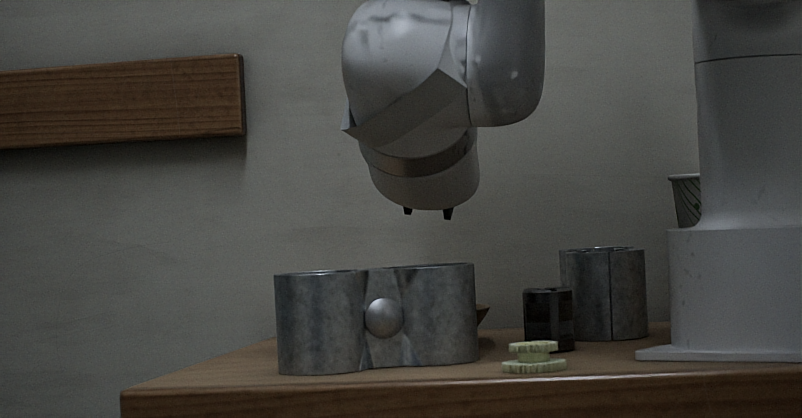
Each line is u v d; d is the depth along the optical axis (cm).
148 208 134.5
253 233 133.0
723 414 90.0
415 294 101.9
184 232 134.0
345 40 101.8
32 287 136.3
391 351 102.1
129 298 134.9
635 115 127.8
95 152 135.3
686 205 115.6
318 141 132.1
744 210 95.9
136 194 134.7
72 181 135.6
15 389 136.6
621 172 128.0
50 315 136.0
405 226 130.9
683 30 127.1
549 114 128.9
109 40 135.0
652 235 127.6
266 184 132.8
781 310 92.2
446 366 101.1
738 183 96.1
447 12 101.0
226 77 131.5
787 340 92.0
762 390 89.6
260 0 132.8
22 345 136.5
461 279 102.4
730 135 96.3
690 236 96.2
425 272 101.7
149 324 134.6
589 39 128.4
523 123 129.3
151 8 134.4
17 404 136.6
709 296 95.2
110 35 135.0
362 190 131.5
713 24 97.5
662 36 127.4
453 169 107.0
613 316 112.6
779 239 92.1
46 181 136.0
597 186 128.3
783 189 95.3
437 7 101.3
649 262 127.7
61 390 135.9
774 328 92.5
